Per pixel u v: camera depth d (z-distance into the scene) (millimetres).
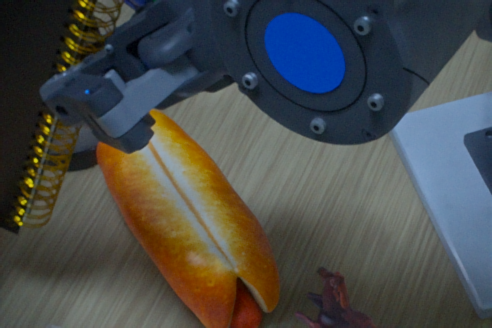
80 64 466
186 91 398
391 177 664
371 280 618
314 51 289
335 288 512
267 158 679
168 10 409
